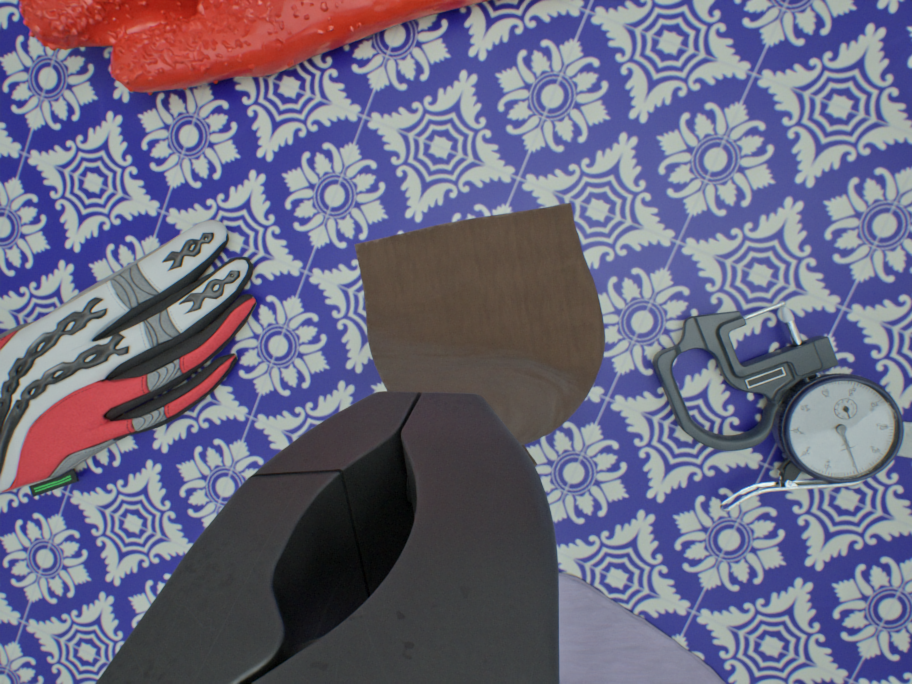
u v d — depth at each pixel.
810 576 0.309
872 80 0.286
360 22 0.285
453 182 0.310
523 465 0.109
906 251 0.291
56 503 0.350
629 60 0.296
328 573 0.111
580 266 0.299
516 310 0.309
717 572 0.313
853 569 0.306
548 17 0.299
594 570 0.320
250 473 0.336
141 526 0.346
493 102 0.305
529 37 0.300
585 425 0.314
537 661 0.073
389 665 0.074
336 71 0.312
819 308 0.297
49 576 0.355
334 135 0.315
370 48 0.309
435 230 0.312
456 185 0.310
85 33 0.279
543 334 0.308
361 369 0.324
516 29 0.301
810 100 0.289
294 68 0.314
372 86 0.310
